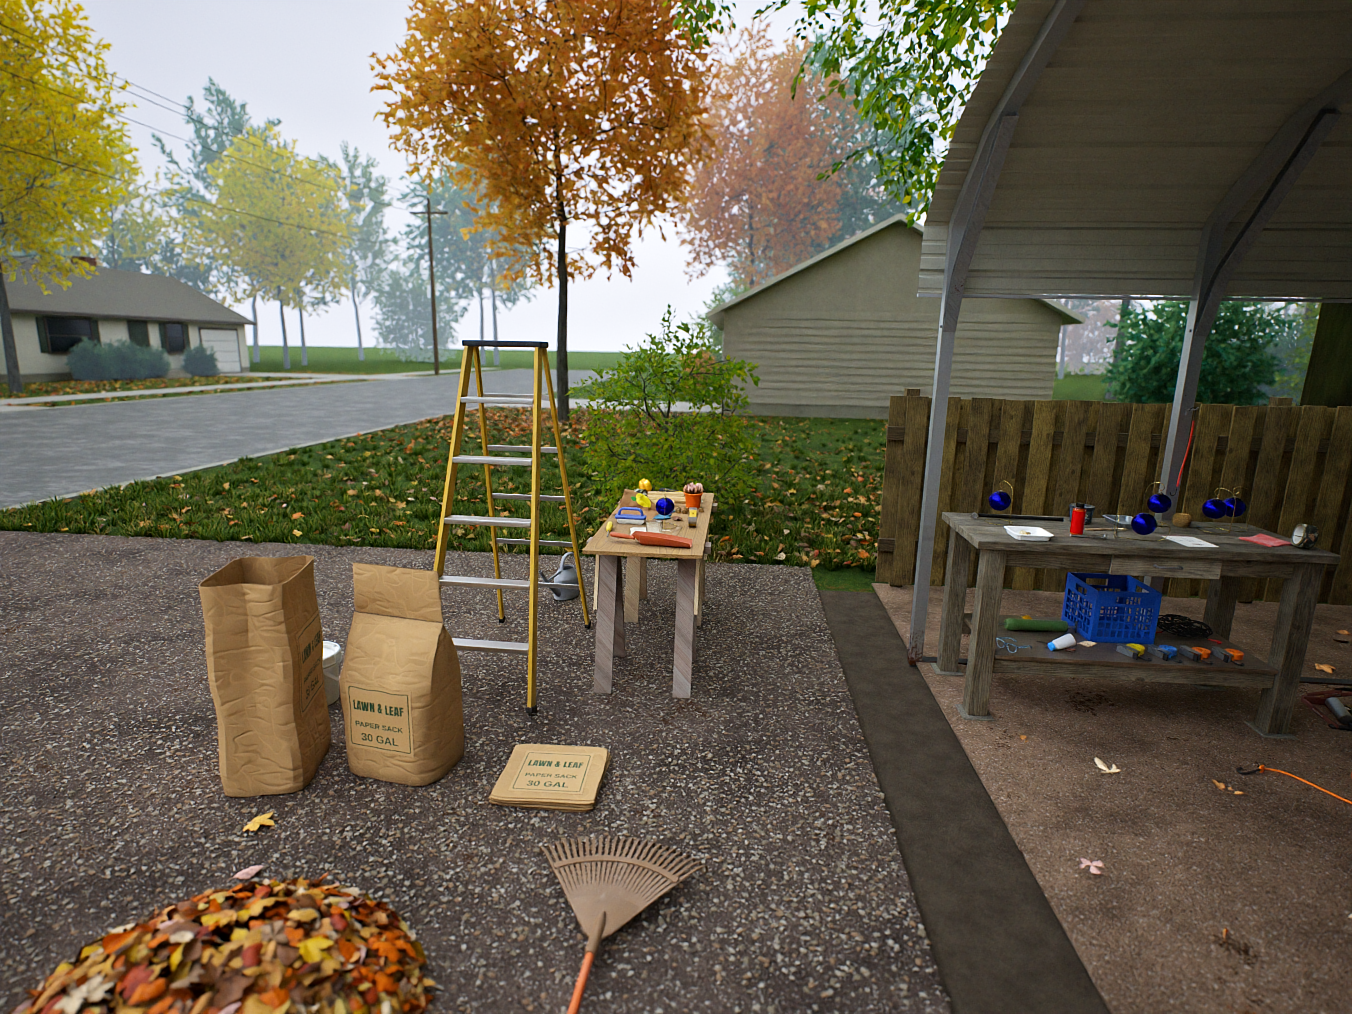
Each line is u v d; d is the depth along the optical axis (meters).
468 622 4.471
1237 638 4.444
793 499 8.200
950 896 2.322
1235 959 2.061
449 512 3.500
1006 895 2.332
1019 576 5.130
